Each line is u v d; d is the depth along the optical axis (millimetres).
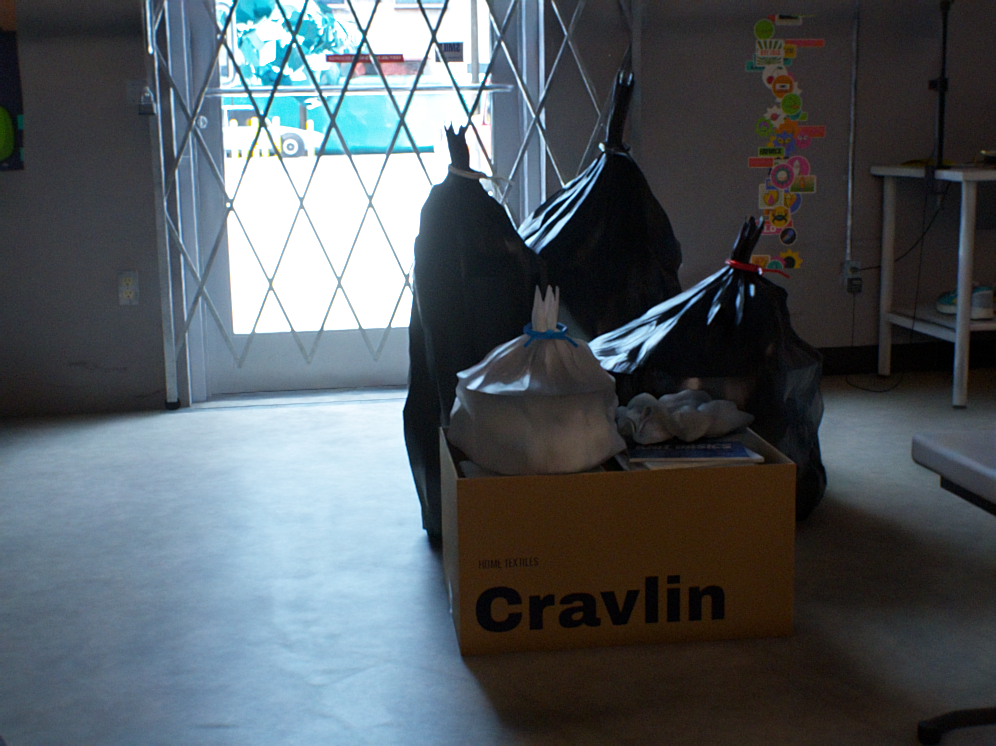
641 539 2307
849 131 4605
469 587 2288
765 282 3032
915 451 1985
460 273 2767
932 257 4733
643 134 4493
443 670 2249
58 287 4276
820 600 2542
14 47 4132
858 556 2792
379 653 2327
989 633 2368
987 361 4833
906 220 4694
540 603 2307
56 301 4283
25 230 4230
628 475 2284
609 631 2330
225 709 2116
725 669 2232
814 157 4601
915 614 2463
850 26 4542
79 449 3855
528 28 4453
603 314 3386
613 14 4408
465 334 2799
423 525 2998
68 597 2637
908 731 1998
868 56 4570
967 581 2632
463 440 2432
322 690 2179
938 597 2548
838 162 4618
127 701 2153
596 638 2330
